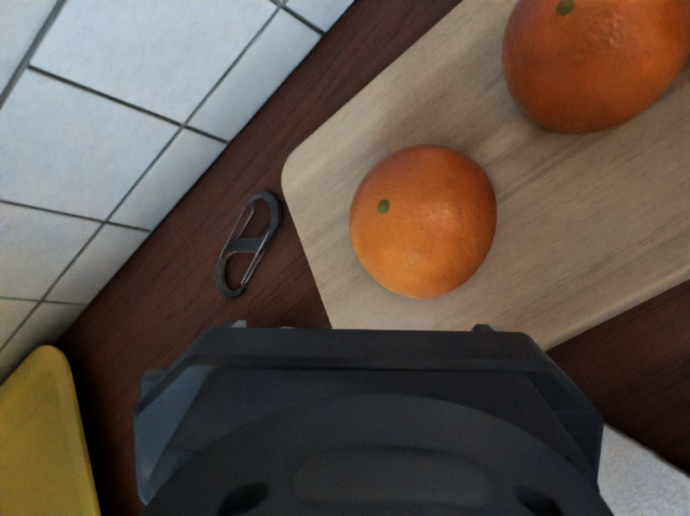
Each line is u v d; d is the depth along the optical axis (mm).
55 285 465
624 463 232
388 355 150
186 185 434
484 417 87
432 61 304
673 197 228
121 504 441
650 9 217
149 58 335
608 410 247
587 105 234
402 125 310
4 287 441
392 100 316
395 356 149
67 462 486
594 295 241
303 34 367
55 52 309
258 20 345
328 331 167
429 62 305
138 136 377
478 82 286
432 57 304
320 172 341
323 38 377
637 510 228
